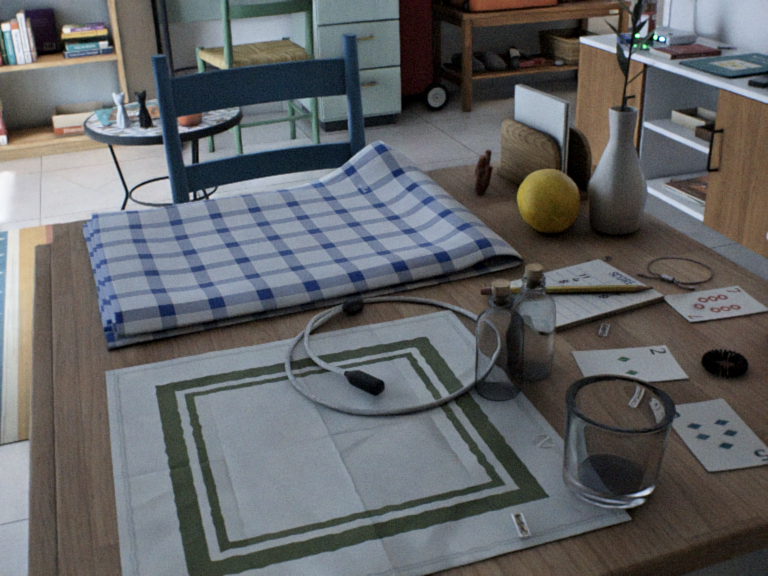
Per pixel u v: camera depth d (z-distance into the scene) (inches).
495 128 165.33
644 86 115.81
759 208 98.38
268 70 63.07
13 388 86.94
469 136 161.08
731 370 30.06
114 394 30.16
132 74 169.74
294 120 161.45
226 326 34.50
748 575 26.37
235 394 29.95
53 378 31.53
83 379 31.21
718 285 36.38
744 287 36.13
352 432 27.75
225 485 25.55
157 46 166.36
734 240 103.36
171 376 31.13
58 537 23.86
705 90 119.10
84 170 150.48
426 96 176.01
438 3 181.70
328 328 34.10
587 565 22.26
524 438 27.20
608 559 22.42
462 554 22.71
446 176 49.85
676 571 22.80
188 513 24.48
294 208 44.57
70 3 160.26
